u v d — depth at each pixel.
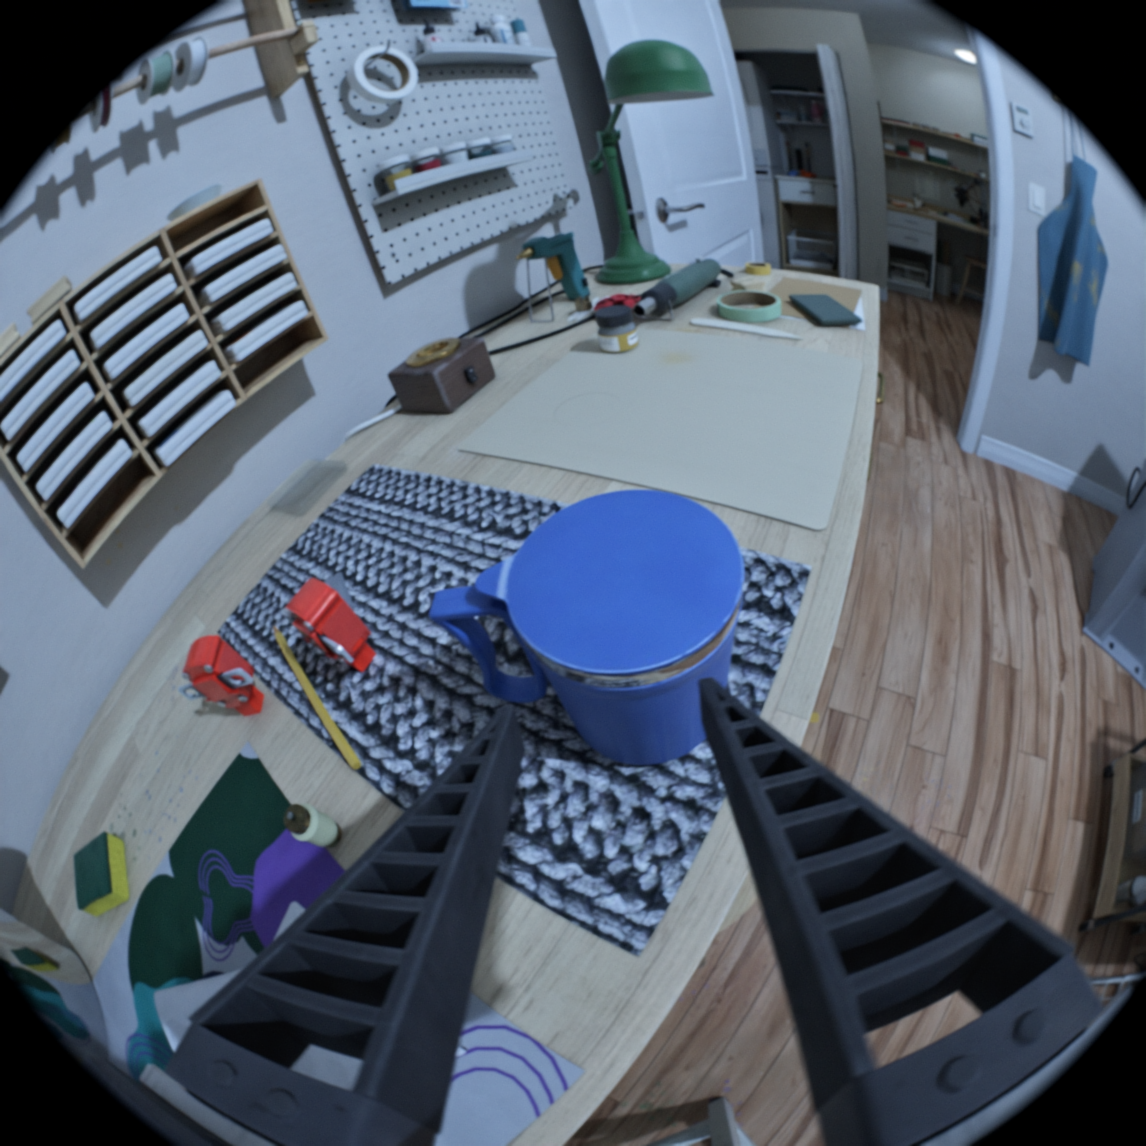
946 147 1.733
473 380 0.509
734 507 0.325
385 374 0.617
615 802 0.218
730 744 0.092
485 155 0.509
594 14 0.409
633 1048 0.138
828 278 0.646
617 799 0.218
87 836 0.237
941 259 2.621
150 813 0.251
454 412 0.513
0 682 0.223
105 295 0.203
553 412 0.458
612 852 0.202
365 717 0.277
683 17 0.550
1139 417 0.770
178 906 0.198
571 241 0.626
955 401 1.723
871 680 1.061
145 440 0.306
